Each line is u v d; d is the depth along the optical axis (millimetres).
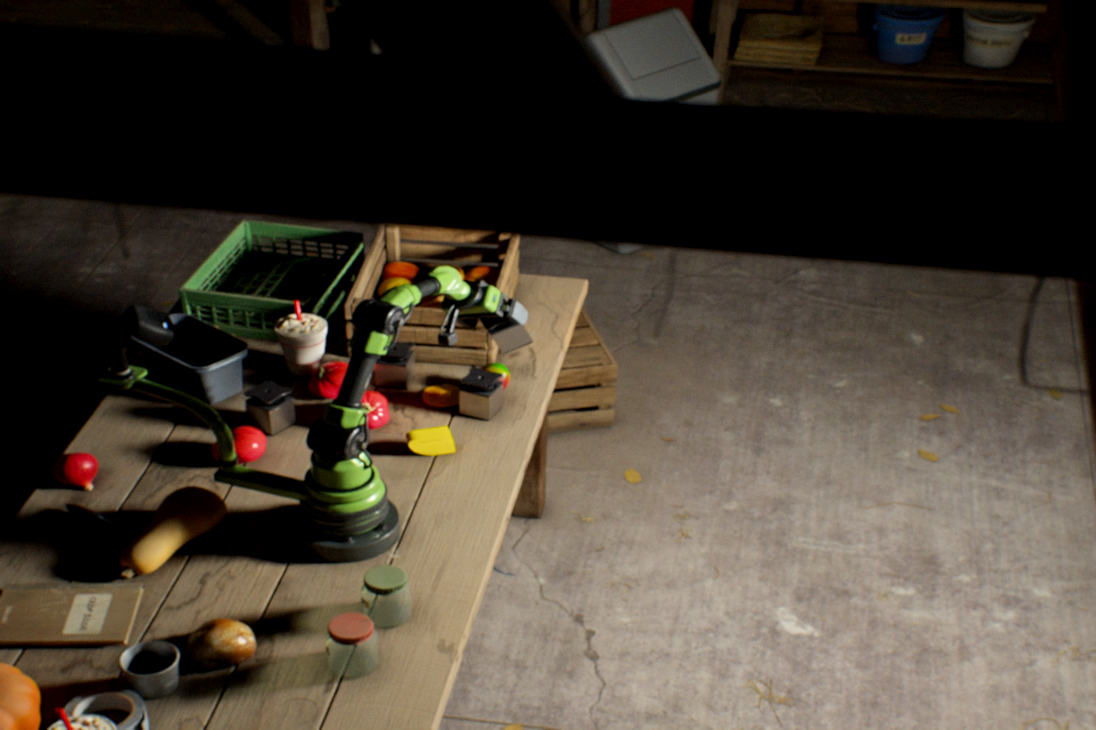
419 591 2869
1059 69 1635
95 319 4884
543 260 5213
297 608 2830
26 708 2503
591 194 1101
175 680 2653
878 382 4661
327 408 2794
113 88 1099
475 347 3439
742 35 5973
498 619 3821
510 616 3830
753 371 4699
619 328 4881
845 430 4465
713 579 3948
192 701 2648
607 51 4823
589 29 6329
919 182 1058
